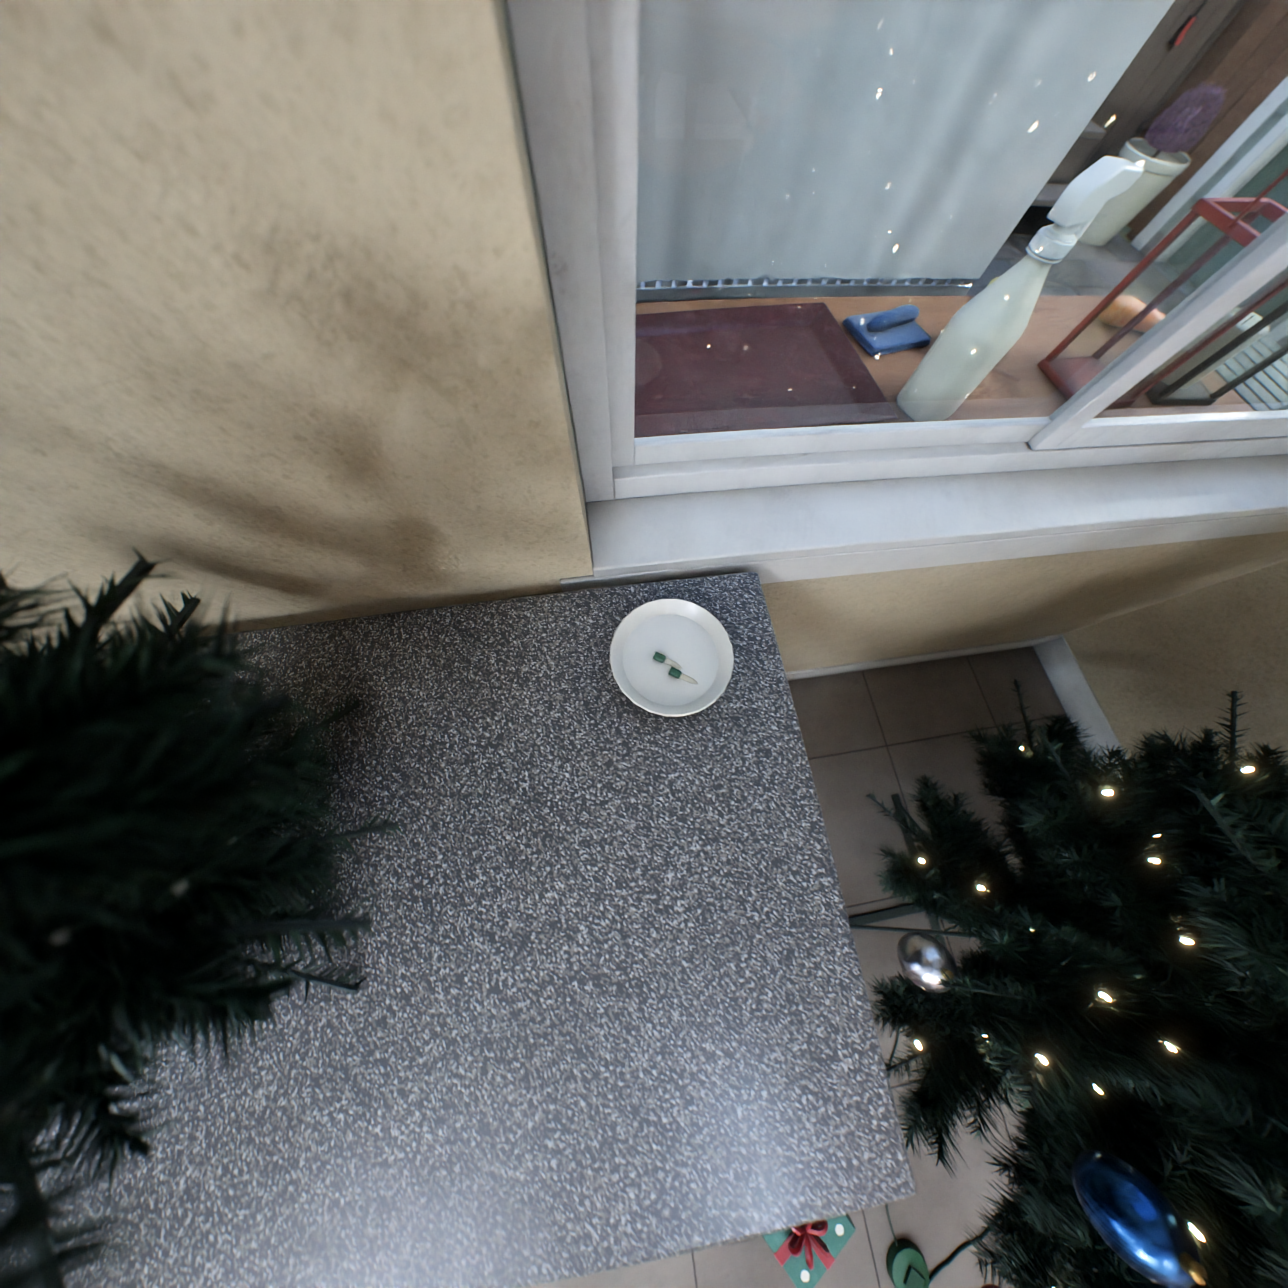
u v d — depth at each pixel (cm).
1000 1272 41.7
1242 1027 42.8
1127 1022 40.2
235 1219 22.3
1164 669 89.4
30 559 25.6
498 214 13.5
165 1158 23.1
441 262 14.5
